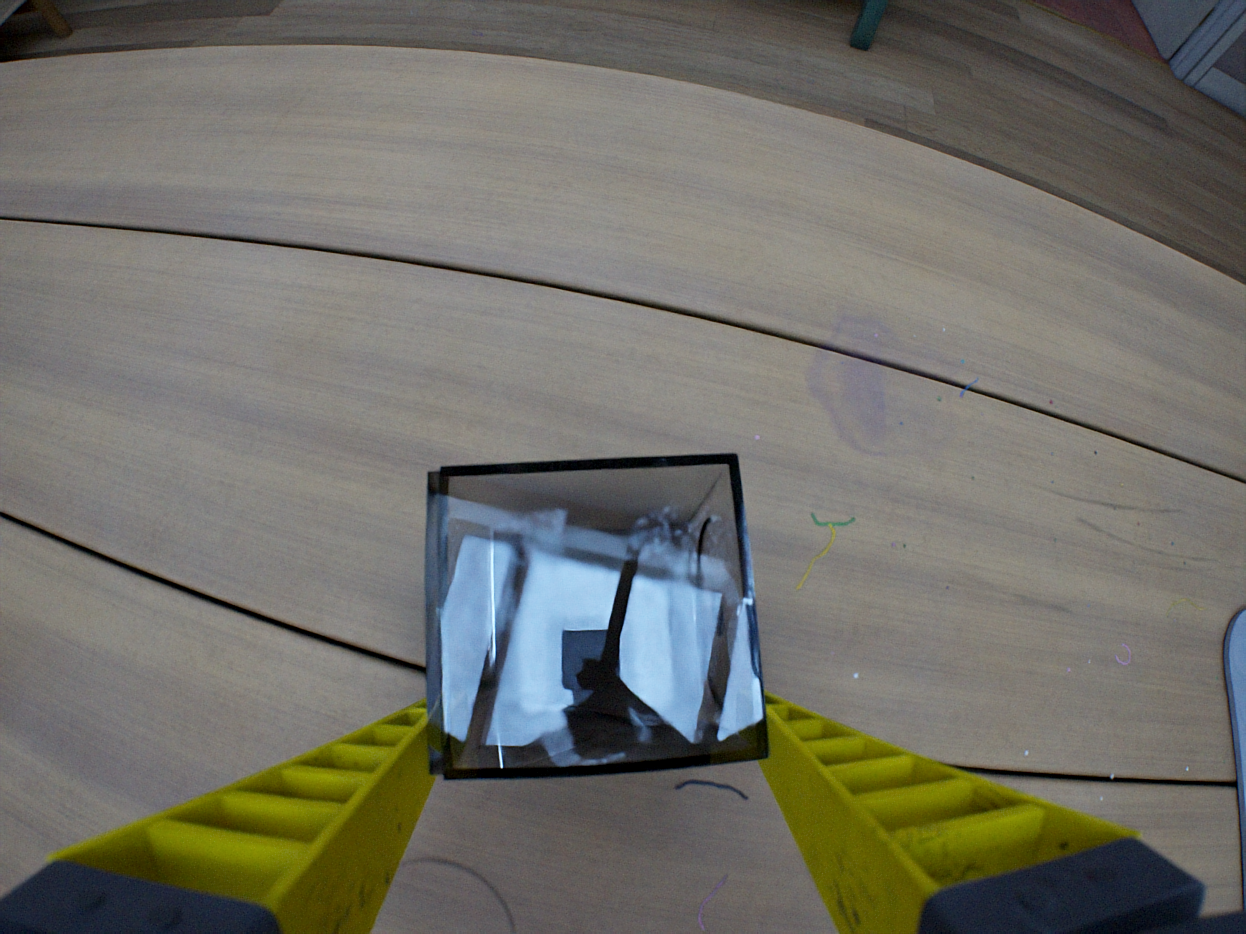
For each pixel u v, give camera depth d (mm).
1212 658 214
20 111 292
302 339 239
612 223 266
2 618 190
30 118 289
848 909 78
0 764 170
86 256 251
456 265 256
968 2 1664
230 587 204
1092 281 280
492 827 184
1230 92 1639
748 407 239
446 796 187
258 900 67
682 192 275
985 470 237
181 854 67
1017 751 199
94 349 233
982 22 1620
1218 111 1668
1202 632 218
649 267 259
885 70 1443
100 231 256
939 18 1592
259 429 225
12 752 173
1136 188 1396
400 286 250
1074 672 210
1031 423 246
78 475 213
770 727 128
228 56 306
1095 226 296
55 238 254
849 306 259
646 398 238
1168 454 251
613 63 1362
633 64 1364
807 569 219
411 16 1418
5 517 207
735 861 184
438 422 230
